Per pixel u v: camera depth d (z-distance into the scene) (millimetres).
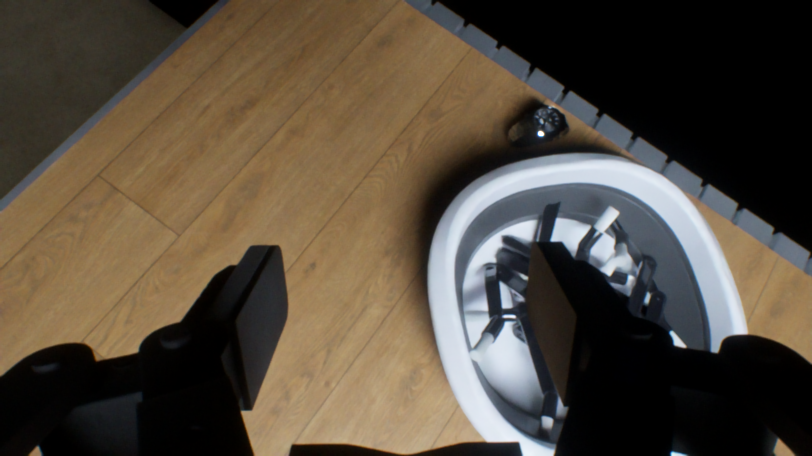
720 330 517
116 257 558
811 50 532
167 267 562
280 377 543
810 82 558
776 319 629
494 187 514
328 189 609
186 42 643
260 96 633
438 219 615
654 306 562
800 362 80
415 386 557
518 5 719
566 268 112
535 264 126
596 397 66
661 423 62
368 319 571
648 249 585
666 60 645
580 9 663
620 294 585
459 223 498
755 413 76
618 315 102
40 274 544
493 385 547
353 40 672
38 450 498
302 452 68
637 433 61
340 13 682
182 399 67
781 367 79
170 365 82
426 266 596
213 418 64
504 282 576
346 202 607
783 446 585
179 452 59
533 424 511
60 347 87
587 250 550
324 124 633
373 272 587
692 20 585
